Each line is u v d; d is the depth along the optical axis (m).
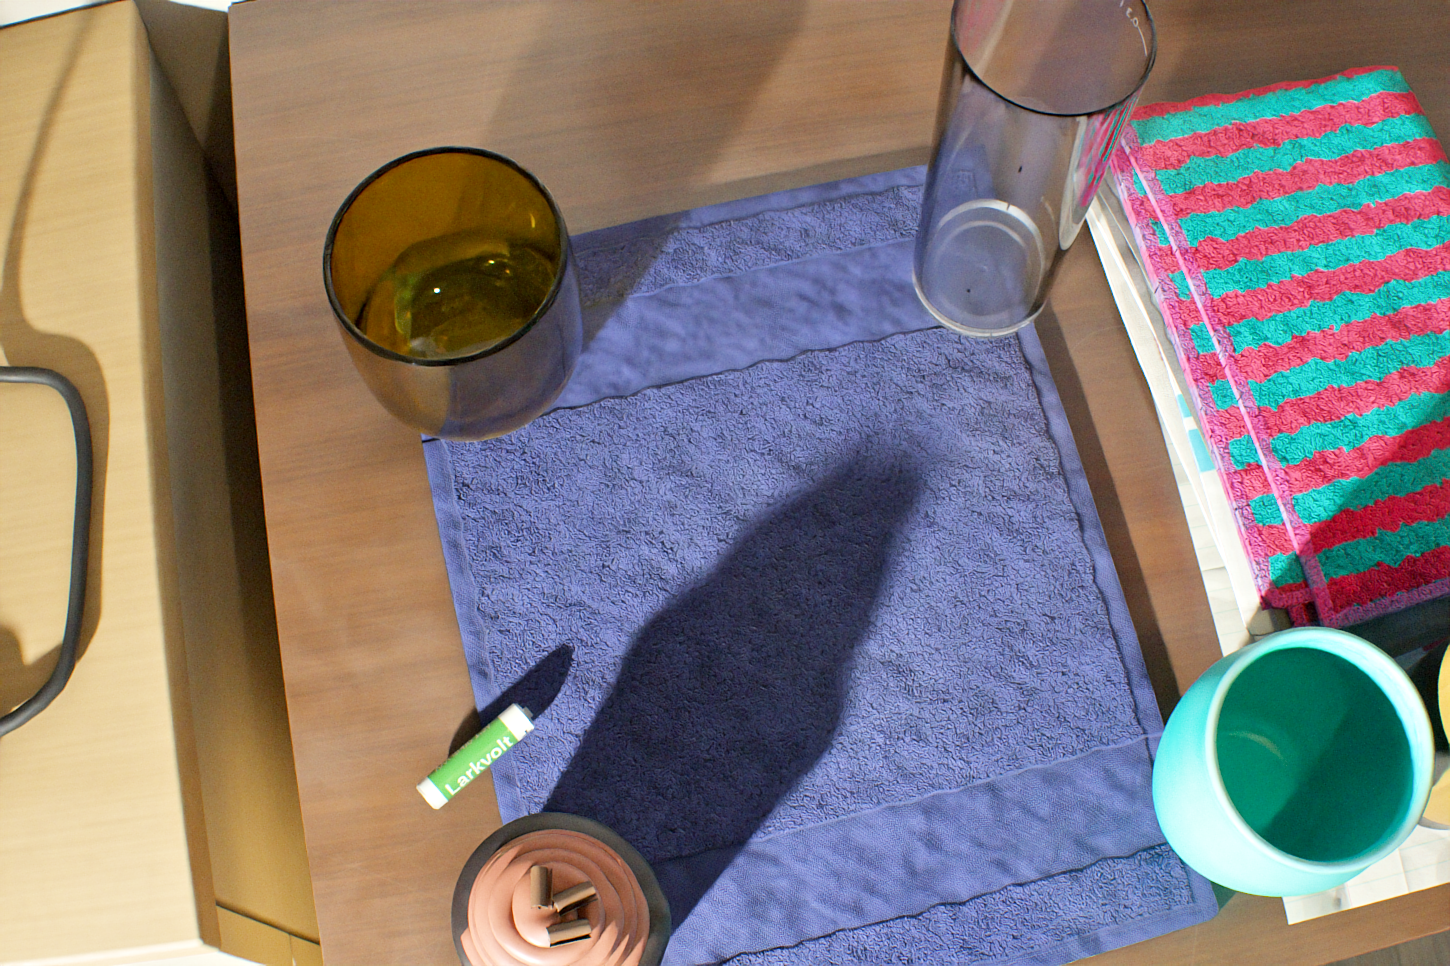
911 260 0.634
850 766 0.574
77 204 0.623
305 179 0.648
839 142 0.654
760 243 0.636
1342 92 0.620
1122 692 0.583
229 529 0.705
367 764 0.576
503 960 0.502
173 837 0.547
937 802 0.570
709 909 0.558
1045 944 0.555
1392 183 0.607
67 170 0.628
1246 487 0.573
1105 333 0.630
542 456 0.608
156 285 0.634
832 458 0.609
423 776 0.575
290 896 0.686
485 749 0.564
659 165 0.651
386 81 0.663
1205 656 0.591
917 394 0.617
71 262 0.615
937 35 0.671
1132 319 0.623
